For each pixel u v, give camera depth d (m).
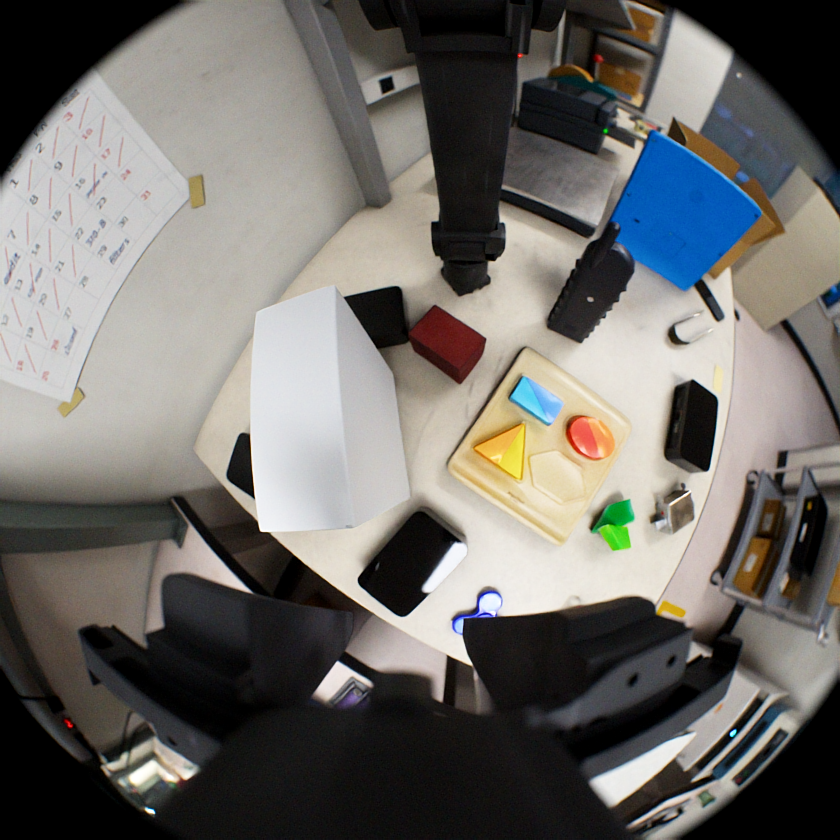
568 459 0.299
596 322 0.278
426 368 0.353
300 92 0.167
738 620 0.682
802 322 0.734
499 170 0.140
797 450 0.703
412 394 0.349
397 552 0.286
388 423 0.274
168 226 0.180
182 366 0.313
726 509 0.955
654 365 0.315
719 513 0.963
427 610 0.302
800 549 0.354
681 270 0.292
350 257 0.402
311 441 0.152
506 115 0.089
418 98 0.305
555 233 0.369
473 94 0.076
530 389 0.300
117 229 0.121
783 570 0.411
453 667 0.475
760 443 0.957
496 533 0.309
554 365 0.318
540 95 0.307
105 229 0.107
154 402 0.289
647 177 0.194
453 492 0.324
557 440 0.305
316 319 0.166
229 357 0.393
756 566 0.622
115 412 0.227
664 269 0.317
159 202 0.148
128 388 0.237
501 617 0.073
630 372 0.319
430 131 0.110
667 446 0.290
